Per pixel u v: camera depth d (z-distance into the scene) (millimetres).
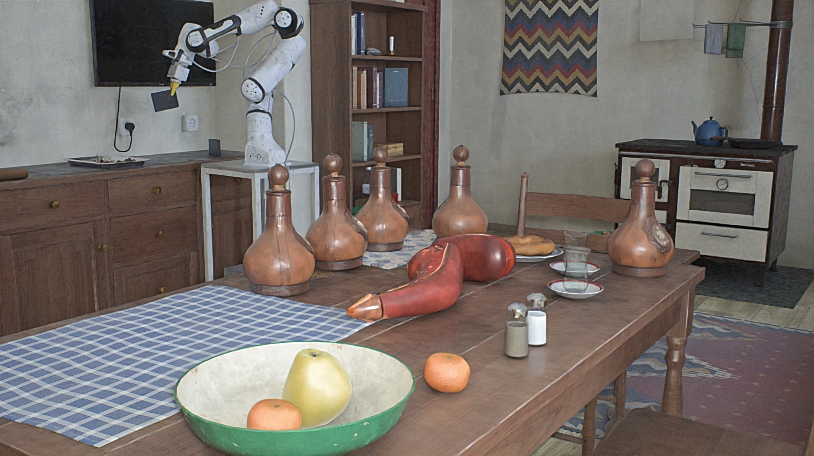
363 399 1024
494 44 6062
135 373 1161
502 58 6041
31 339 1307
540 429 1192
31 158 3477
